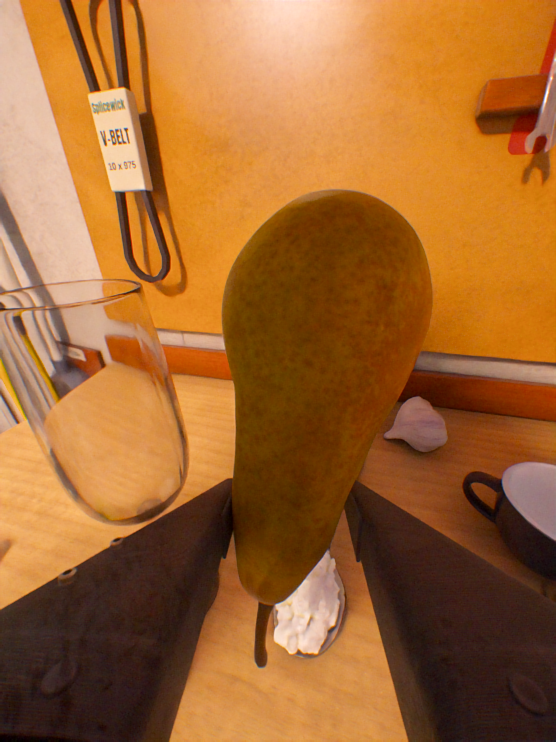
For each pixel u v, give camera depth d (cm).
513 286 32.5
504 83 24.0
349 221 7.2
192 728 15.3
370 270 6.9
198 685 16.8
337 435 7.6
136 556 6.7
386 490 28.9
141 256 43.2
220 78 30.7
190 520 8.2
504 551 23.3
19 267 52.4
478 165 28.5
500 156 27.7
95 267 48.0
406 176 30.4
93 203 41.2
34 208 45.8
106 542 24.5
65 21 31.9
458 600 5.6
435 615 5.3
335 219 7.2
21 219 47.4
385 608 6.3
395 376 7.9
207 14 28.5
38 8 31.9
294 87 29.4
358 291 6.9
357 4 25.5
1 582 21.7
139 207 39.7
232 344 8.3
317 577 18.1
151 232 41.0
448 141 28.2
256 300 7.5
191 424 38.9
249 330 7.7
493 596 5.7
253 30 28.2
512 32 23.9
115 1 27.4
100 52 32.4
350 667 17.4
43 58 34.2
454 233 31.6
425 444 31.3
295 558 8.1
